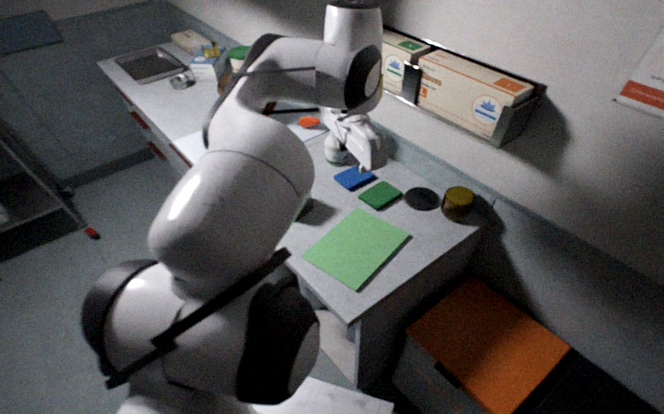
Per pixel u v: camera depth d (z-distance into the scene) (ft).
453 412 3.745
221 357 0.957
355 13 1.629
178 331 0.969
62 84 6.571
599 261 2.696
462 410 3.520
